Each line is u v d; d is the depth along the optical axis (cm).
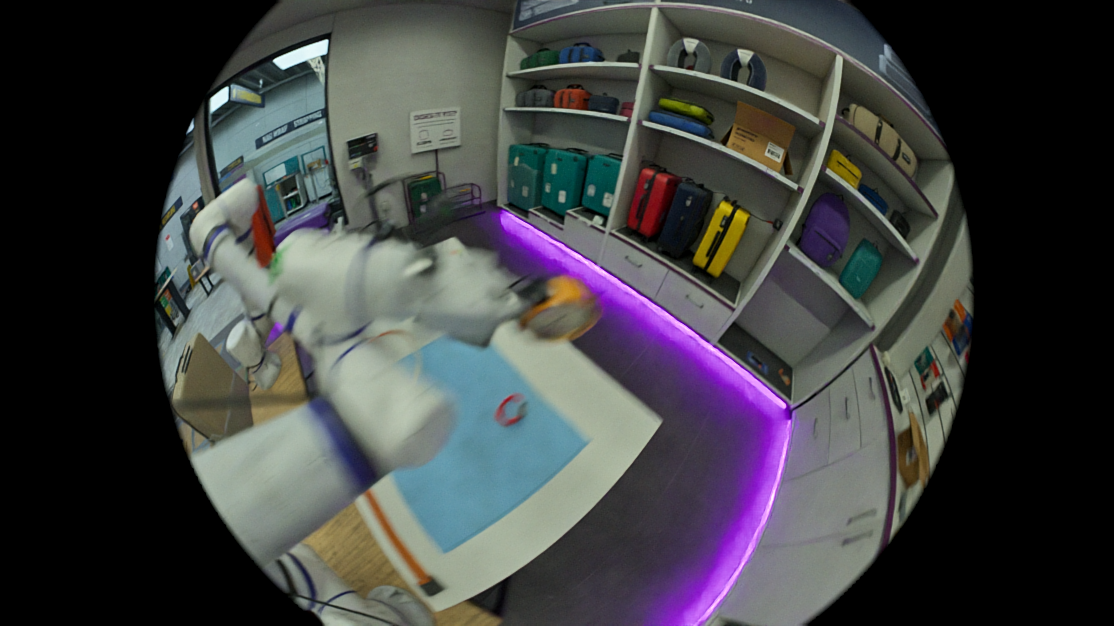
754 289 107.8
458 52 141.0
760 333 147.2
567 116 190.4
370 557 18.4
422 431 17.0
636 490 82.2
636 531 65.8
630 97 141.2
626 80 134.1
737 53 54.6
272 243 88.0
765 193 108.7
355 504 29.8
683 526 65.1
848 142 39.3
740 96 74.6
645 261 159.0
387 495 31.7
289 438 6.2
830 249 67.3
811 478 44.3
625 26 93.4
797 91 54.0
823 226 67.6
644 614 27.4
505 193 260.7
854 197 45.8
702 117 93.2
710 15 44.7
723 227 113.5
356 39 57.7
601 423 58.1
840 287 66.6
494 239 227.3
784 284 120.5
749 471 82.7
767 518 50.0
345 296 17.6
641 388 126.6
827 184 68.3
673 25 72.0
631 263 168.6
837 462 34.6
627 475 88.3
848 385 56.9
